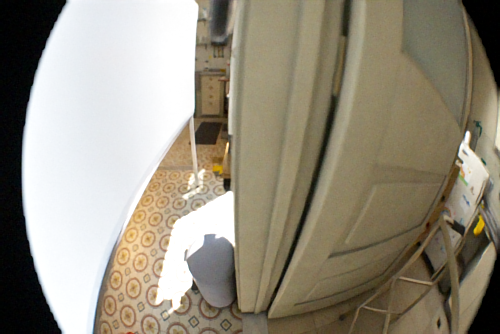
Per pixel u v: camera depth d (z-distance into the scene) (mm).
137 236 951
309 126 261
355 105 199
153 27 370
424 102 194
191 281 833
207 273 568
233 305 773
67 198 110
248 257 426
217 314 710
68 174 117
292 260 431
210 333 609
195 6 743
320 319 725
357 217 346
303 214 561
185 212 1270
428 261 855
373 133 224
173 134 802
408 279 388
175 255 944
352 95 193
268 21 173
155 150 581
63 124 89
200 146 2230
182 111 912
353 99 195
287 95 231
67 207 108
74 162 138
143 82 414
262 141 263
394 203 340
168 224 1132
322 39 191
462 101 192
